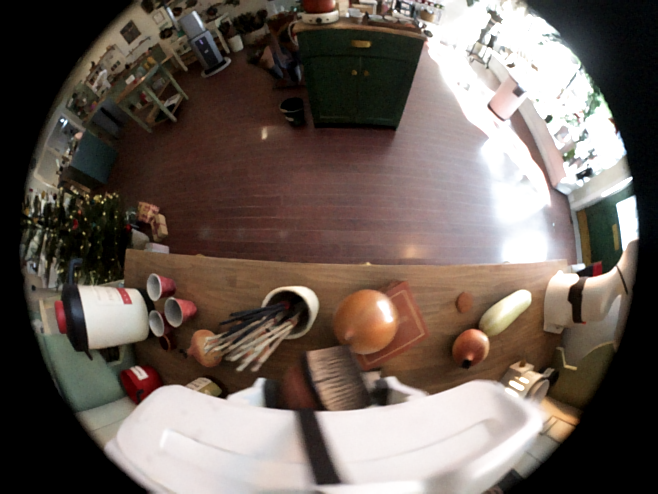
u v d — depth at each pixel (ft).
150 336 1.051
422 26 4.641
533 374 0.624
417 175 4.197
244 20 5.040
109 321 0.643
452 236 3.896
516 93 3.042
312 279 1.143
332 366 0.367
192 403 0.198
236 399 0.276
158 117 4.961
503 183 4.036
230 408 0.220
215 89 5.420
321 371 0.361
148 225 4.492
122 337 0.737
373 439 0.173
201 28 3.123
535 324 0.932
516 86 2.807
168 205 4.533
